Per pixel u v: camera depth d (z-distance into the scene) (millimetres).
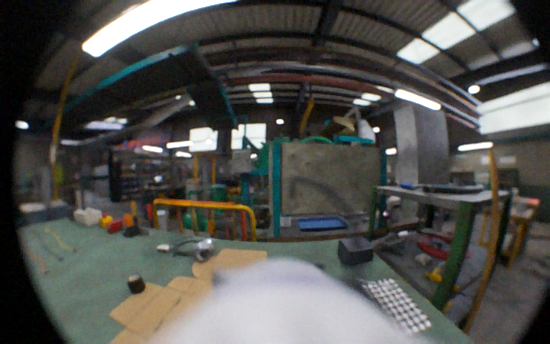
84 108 1068
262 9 1776
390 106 6124
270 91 6500
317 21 2147
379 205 749
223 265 467
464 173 3315
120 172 3880
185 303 250
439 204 321
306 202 788
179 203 921
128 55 1563
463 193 332
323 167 785
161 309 203
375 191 709
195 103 2070
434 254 460
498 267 622
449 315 317
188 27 1822
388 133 8501
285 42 2979
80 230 348
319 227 865
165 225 2075
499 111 1773
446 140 1000
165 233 645
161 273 335
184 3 295
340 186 795
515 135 1365
